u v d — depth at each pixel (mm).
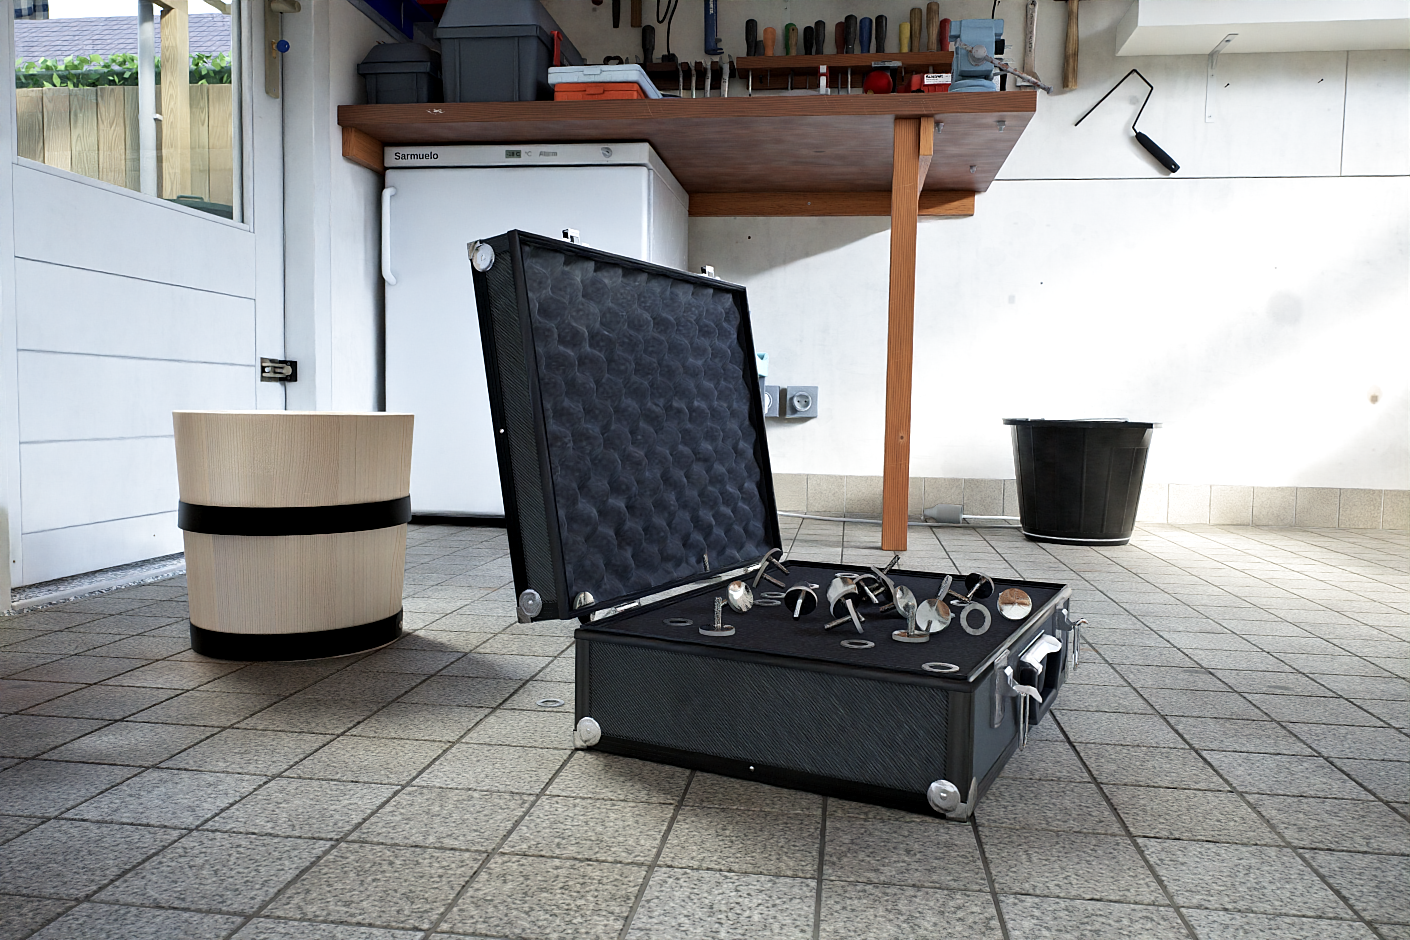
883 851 700
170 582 1650
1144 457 2296
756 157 2461
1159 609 1576
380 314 2462
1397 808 793
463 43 2238
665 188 2518
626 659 869
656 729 860
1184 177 2744
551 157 2332
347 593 1192
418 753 877
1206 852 707
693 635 886
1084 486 2264
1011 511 2849
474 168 2358
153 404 1779
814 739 797
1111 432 2236
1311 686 1145
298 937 575
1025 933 594
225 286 1972
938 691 753
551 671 1150
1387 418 2712
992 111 2051
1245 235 2729
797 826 738
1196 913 621
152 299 1769
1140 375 2787
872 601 1026
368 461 1192
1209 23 2505
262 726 940
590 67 2190
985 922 605
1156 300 2769
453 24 2231
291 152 2149
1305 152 2697
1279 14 2483
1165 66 2729
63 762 840
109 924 585
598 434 990
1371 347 2706
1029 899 635
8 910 599
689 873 662
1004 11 2774
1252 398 2753
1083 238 2784
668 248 2580
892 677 765
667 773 840
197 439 1151
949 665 792
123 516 1713
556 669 1159
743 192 2870
